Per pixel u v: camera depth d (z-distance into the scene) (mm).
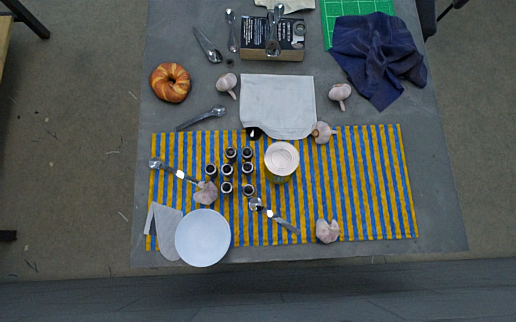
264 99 770
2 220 1504
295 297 752
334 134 749
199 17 840
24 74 1726
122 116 1666
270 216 677
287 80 784
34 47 1775
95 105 1681
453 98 1731
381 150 739
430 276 992
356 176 721
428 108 776
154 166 715
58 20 1828
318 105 773
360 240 684
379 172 724
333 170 724
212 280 1153
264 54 781
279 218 677
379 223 692
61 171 1577
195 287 996
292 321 539
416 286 824
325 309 615
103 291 1004
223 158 727
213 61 794
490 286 774
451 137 1666
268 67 801
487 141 1663
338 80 794
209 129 750
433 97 785
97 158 1599
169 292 920
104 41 1794
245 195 644
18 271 1442
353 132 751
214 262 605
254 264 1469
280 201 701
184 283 1106
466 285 803
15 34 1796
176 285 1064
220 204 697
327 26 836
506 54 1817
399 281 921
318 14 849
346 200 705
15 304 839
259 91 776
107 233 1496
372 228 688
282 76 786
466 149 1648
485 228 1535
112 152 1610
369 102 778
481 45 1831
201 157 727
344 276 1090
